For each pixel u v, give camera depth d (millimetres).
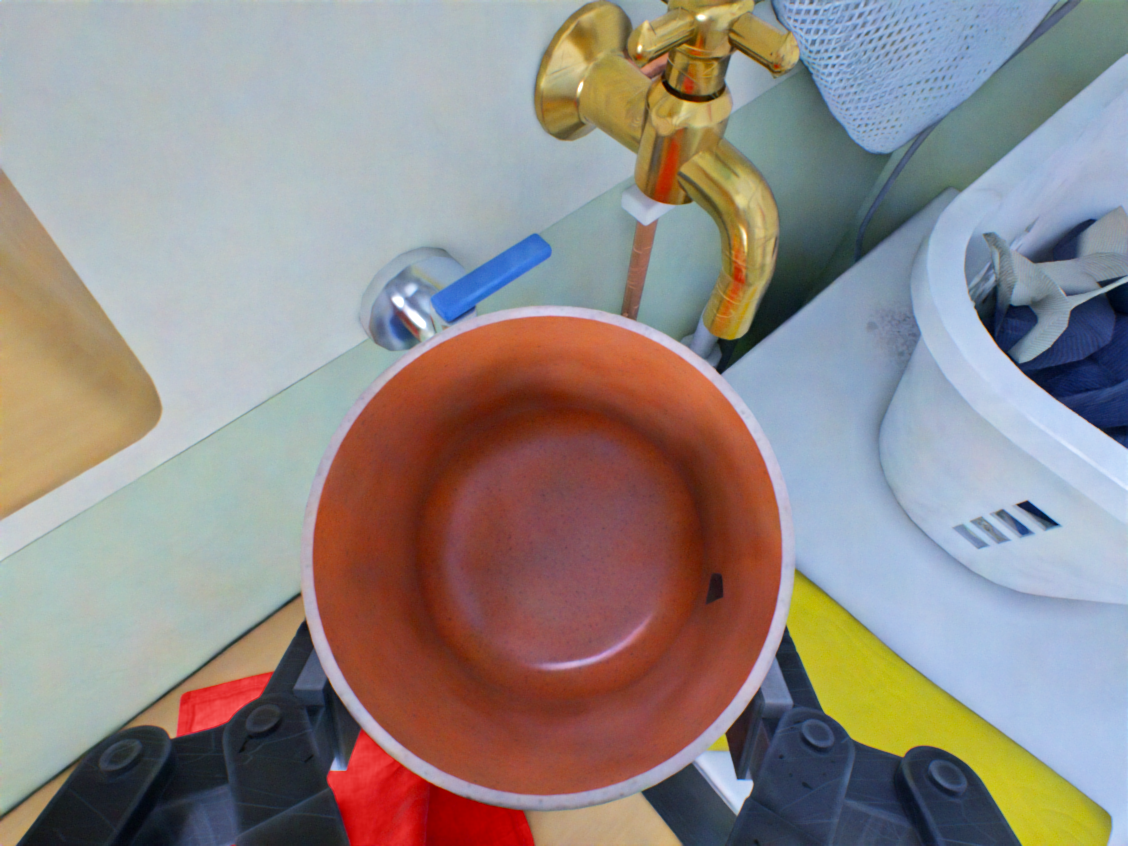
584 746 111
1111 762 391
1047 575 374
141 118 164
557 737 120
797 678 117
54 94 149
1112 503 267
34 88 145
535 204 305
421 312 271
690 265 502
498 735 116
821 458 481
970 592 437
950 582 440
